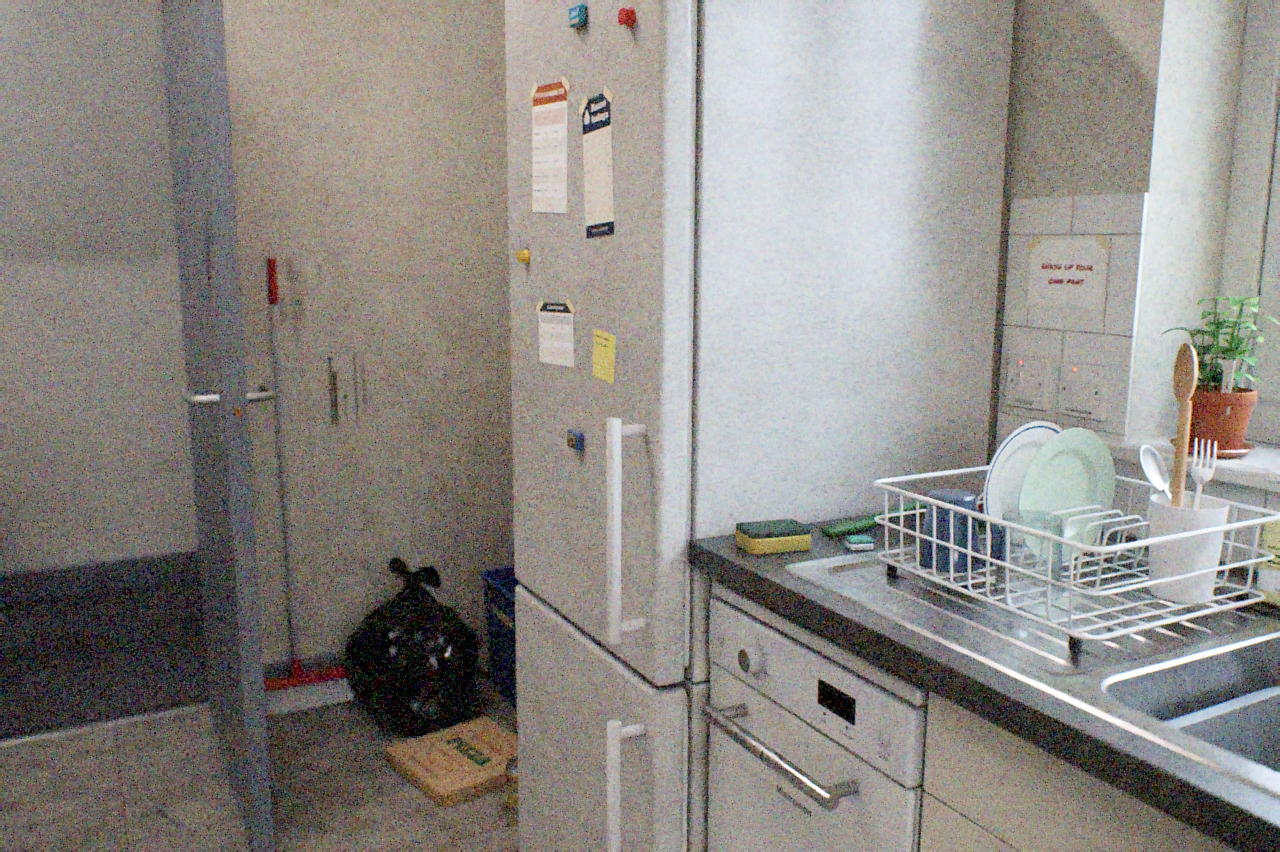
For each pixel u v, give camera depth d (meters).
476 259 3.265
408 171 3.128
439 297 3.230
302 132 2.977
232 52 2.864
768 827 1.514
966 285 1.776
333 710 3.127
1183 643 1.206
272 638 3.157
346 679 3.265
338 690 3.163
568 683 1.922
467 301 3.272
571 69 1.712
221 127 2.109
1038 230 1.744
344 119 3.023
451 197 3.199
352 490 3.199
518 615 2.125
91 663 3.468
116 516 4.171
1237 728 1.140
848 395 1.697
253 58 2.890
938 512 1.384
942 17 1.666
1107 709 1.016
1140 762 0.927
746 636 1.519
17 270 3.890
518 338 2.008
